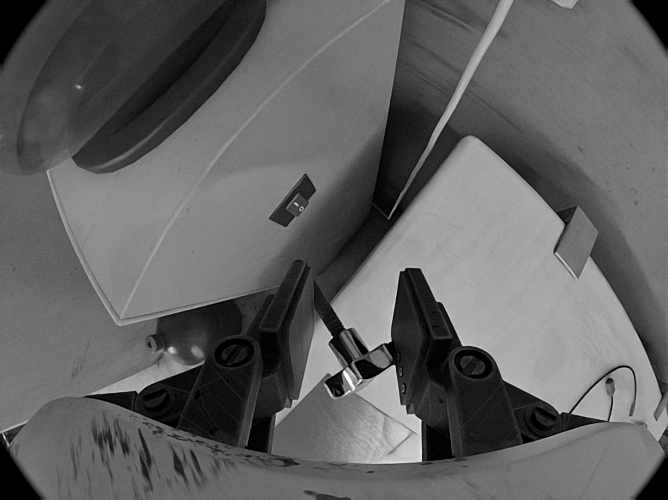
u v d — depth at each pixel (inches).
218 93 5.30
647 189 5.89
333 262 43.61
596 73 4.80
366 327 9.45
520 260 9.02
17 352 10.77
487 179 9.30
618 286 11.97
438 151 19.40
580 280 8.64
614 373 7.98
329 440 9.25
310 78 5.68
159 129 4.97
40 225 10.91
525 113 9.72
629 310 11.94
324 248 26.89
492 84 9.81
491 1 5.69
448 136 16.66
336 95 7.34
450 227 9.35
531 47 6.34
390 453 9.00
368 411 9.23
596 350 8.29
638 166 5.75
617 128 5.67
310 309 3.54
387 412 9.19
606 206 9.19
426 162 22.49
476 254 9.21
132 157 5.22
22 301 10.88
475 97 11.51
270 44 5.27
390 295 9.43
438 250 9.36
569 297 8.67
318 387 9.45
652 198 5.84
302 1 5.30
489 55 8.36
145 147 5.16
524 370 8.73
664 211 5.41
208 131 5.25
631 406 7.31
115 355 29.57
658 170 4.75
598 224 10.64
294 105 6.07
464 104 12.65
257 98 5.18
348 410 9.30
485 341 9.00
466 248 9.26
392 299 9.42
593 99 5.82
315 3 5.26
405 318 2.96
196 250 6.87
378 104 10.76
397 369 3.11
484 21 6.85
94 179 5.62
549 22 4.71
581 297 8.59
